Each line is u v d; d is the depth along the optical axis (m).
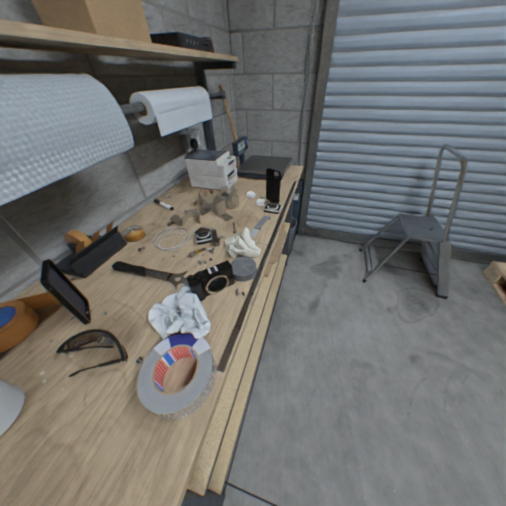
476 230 1.713
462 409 1.055
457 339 1.330
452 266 1.826
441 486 0.860
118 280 0.609
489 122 1.294
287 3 1.255
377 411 1.053
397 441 0.967
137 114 0.705
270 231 0.788
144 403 0.338
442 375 1.174
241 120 1.736
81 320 0.482
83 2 0.448
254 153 1.879
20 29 0.336
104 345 0.462
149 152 0.935
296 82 1.478
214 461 0.613
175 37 0.682
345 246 2.057
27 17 0.509
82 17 0.465
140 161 0.897
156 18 0.854
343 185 1.783
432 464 0.909
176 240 0.753
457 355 1.255
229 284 0.581
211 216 0.878
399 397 1.097
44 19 0.486
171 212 0.908
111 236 0.687
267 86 1.541
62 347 0.432
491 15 1.051
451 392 1.111
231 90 1.575
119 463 0.321
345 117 1.483
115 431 0.350
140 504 0.290
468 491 0.849
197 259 0.674
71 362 0.435
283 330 1.393
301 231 2.143
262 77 1.516
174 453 0.328
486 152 1.392
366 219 1.915
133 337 0.475
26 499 0.294
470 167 1.459
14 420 0.359
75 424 0.357
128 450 0.332
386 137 1.490
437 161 1.359
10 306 0.484
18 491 0.300
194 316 0.494
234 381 0.759
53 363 0.434
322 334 1.368
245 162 1.260
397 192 1.696
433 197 1.494
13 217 0.545
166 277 0.597
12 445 0.338
